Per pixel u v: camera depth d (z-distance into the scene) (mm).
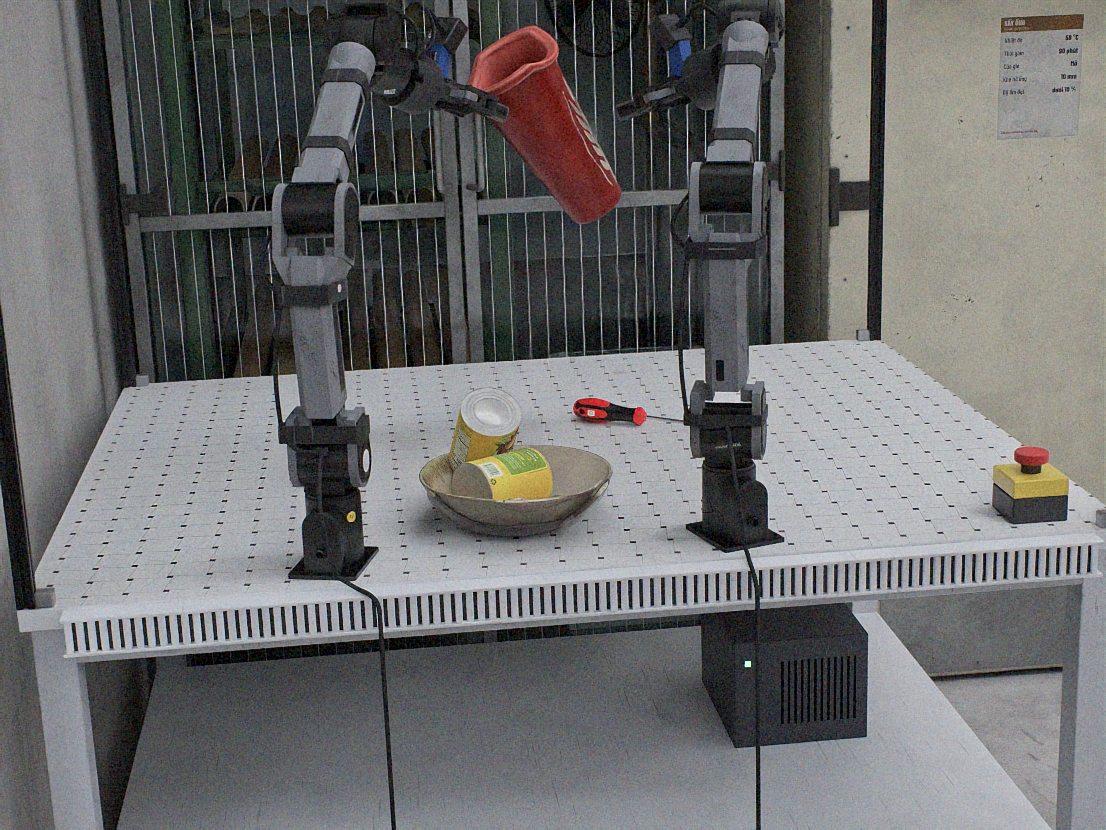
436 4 2888
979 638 3306
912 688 2757
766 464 2312
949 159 3052
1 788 1956
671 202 3024
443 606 1925
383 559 2011
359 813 2427
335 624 1912
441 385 2781
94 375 2787
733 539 2003
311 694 2815
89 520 2187
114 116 2877
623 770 2522
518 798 2452
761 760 2537
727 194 1937
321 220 1887
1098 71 3040
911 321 3123
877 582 1979
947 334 3138
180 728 2711
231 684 2864
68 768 1963
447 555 2016
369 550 2026
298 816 2425
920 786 2445
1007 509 2062
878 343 2951
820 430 2458
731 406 2048
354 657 2953
